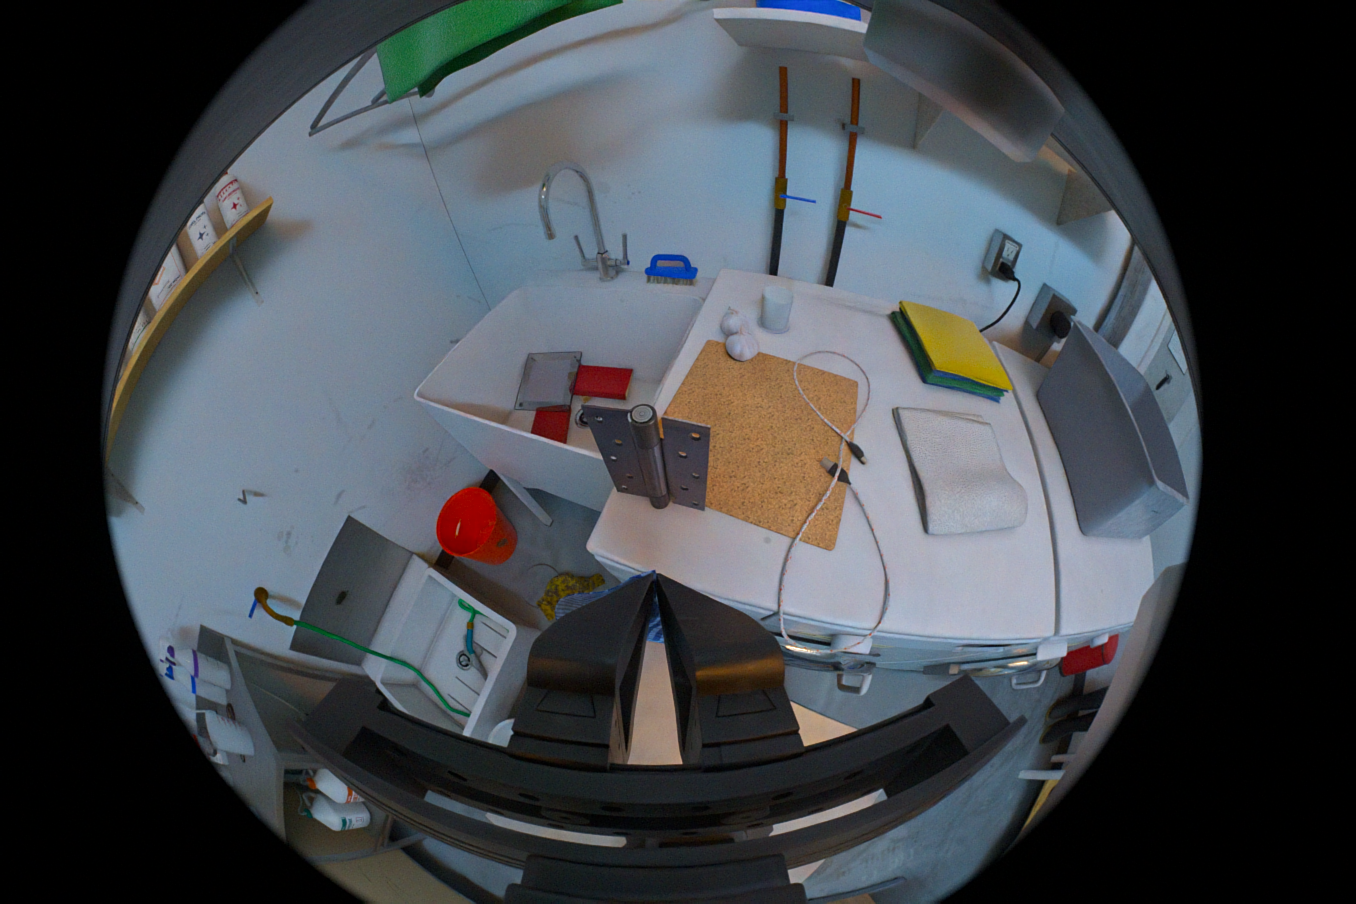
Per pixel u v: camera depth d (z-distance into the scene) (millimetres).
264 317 407
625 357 998
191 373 210
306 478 623
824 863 323
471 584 1229
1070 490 245
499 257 993
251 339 384
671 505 361
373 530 887
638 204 712
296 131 228
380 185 590
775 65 336
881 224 519
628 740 67
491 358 895
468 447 817
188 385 205
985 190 314
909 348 476
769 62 335
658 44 357
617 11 291
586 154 628
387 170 584
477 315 1183
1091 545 174
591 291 849
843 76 299
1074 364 242
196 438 245
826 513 327
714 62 369
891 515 314
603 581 1208
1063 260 265
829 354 480
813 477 355
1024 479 289
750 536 328
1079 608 135
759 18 167
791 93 377
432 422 1100
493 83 470
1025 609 189
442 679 936
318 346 602
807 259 671
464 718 839
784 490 351
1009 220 320
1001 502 254
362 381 779
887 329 511
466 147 650
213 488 301
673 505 361
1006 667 293
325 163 382
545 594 1132
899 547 290
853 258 615
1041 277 343
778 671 54
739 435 402
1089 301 255
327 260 541
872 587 272
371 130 449
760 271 749
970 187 334
